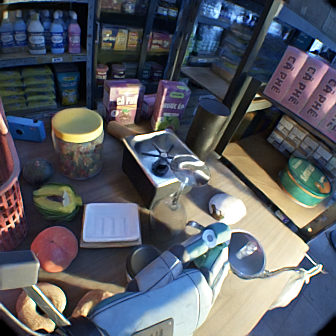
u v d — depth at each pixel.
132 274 0.303
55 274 0.355
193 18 0.692
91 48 1.335
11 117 0.538
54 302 0.304
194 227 0.370
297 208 0.664
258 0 0.647
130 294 0.168
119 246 0.414
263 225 0.567
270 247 0.518
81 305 0.315
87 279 0.366
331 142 0.475
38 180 0.456
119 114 0.700
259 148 0.883
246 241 0.378
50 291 0.312
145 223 0.483
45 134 0.596
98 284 0.365
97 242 0.389
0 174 0.466
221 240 0.229
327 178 0.710
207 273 0.196
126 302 0.160
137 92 0.676
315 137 0.769
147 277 0.180
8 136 0.297
